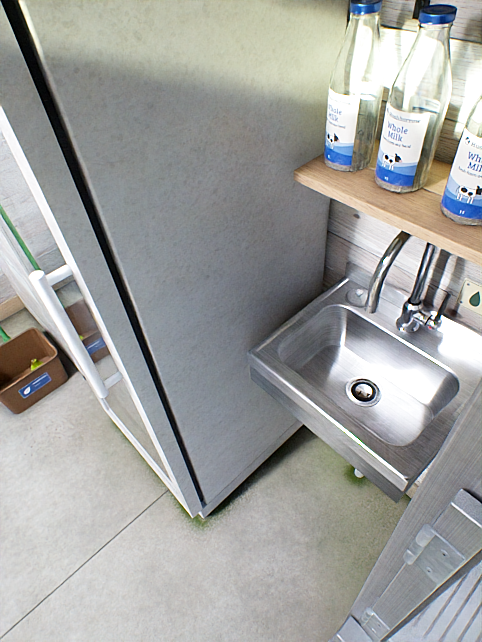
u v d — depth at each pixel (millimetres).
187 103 661
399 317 1088
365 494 1647
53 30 499
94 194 636
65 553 1597
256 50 697
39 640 1435
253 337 1162
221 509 1652
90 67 544
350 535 1559
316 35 766
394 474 850
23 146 539
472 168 642
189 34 609
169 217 751
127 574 1535
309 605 1433
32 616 1479
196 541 1586
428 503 336
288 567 1508
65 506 1709
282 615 1422
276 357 1046
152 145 657
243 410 1355
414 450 869
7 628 1464
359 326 1137
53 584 1536
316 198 1023
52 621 1465
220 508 1655
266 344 1074
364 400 1111
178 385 1038
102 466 1804
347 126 774
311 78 811
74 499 1724
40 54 504
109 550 1591
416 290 981
